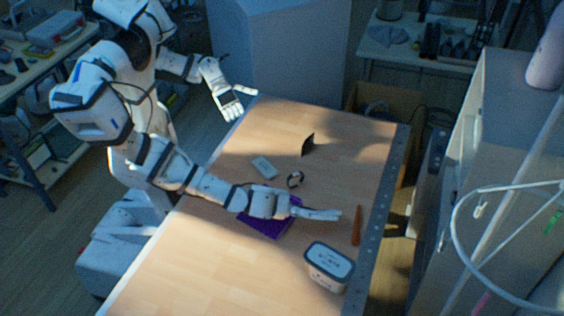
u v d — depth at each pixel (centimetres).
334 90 276.6
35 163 232.8
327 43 249.1
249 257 133.9
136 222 203.9
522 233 122.8
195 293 125.4
